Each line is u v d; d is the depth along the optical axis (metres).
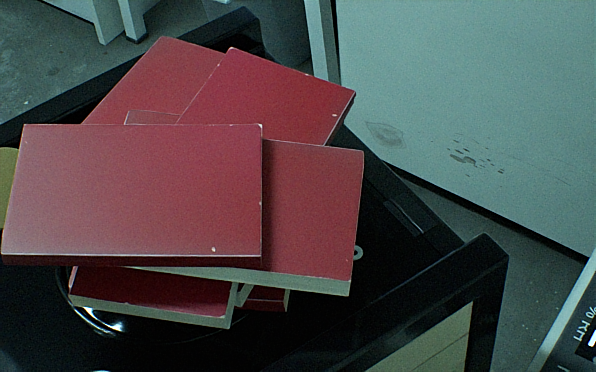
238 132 0.671
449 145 1.436
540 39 1.173
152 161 0.654
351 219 0.649
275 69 0.754
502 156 1.376
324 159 0.679
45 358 0.696
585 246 1.394
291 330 0.698
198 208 0.631
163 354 0.692
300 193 0.661
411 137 1.482
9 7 2.033
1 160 0.799
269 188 0.662
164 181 0.644
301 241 0.637
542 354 0.815
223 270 0.627
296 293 0.720
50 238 0.612
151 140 0.665
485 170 1.423
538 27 1.162
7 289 0.743
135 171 0.648
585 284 0.857
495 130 1.347
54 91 1.826
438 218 0.761
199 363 0.684
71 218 0.622
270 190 0.662
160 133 0.669
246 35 0.898
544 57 1.190
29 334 0.712
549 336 0.831
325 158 0.679
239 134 0.670
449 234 0.749
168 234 0.617
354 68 1.452
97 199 0.632
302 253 0.631
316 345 0.650
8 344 0.707
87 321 0.714
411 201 0.774
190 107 0.728
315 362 0.641
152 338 0.707
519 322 1.391
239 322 0.705
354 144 0.823
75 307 0.723
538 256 1.469
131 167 0.650
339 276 0.621
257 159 0.657
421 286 0.676
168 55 0.823
